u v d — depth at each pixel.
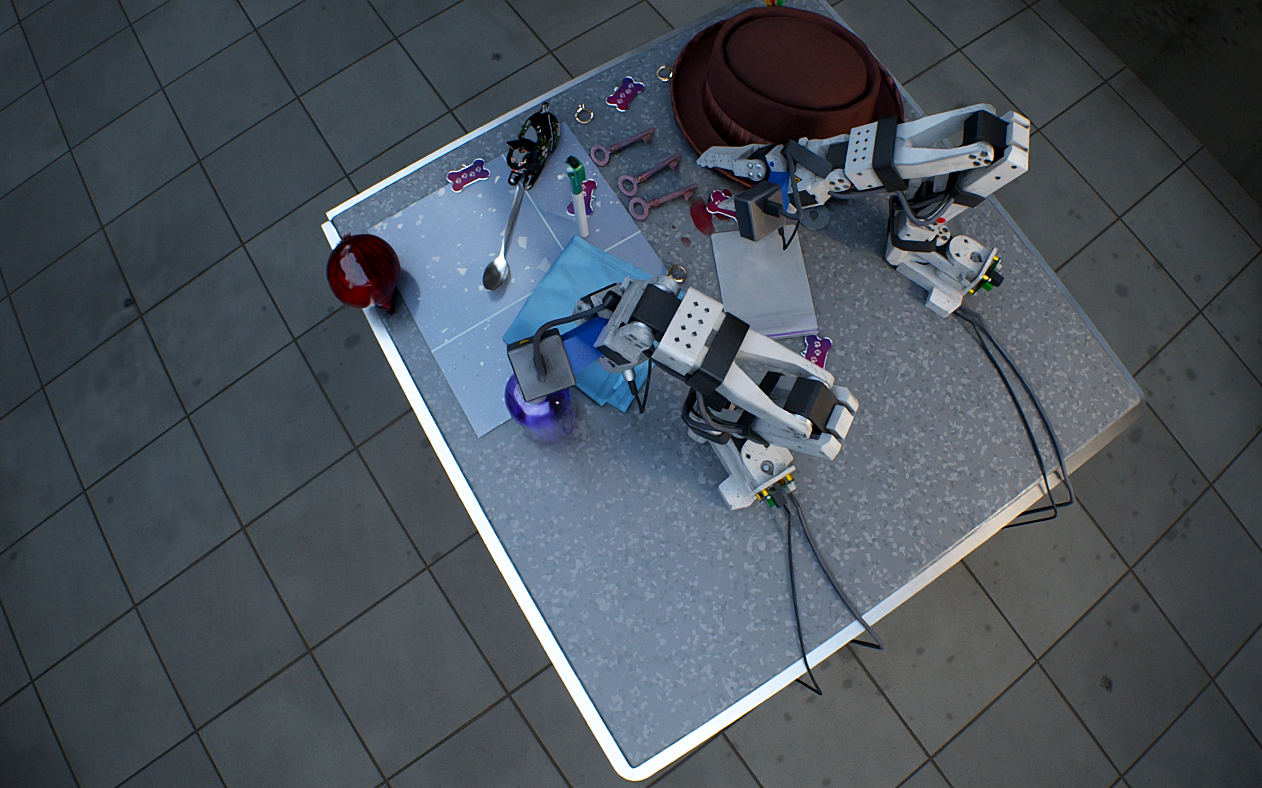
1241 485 1.460
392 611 1.404
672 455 0.749
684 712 0.681
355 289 0.730
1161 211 1.646
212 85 1.754
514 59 1.758
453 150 0.850
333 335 1.561
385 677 1.369
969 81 1.743
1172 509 1.448
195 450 1.492
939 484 0.740
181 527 1.447
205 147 1.702
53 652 1.372
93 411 1.516
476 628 1.396
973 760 1.320
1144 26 1.653
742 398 0.517
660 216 0.823
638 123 0.858
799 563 0.719
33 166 1.699
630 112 0.862
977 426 0.756
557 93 0.882
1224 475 1.467
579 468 0.746
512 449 0.752
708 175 0.838
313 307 1.580
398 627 1.395
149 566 1.424
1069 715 1.339
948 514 0.731
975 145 0.564
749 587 0.713
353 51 1.774
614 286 0.583
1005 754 1.322
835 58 0.768
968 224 0.821
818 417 0.525
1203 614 1.386
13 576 1.414
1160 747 1.316
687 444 0.752
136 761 1.316
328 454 1.490
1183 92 1.666
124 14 1.834
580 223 0.781
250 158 1.690
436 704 1.356
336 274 0.726
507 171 0.838
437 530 1.448
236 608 1.402
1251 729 1.320
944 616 1.396
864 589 0.712
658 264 0.804
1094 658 1.368
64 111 1.745
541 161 0.821
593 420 0.760
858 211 0.825
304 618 1.399
